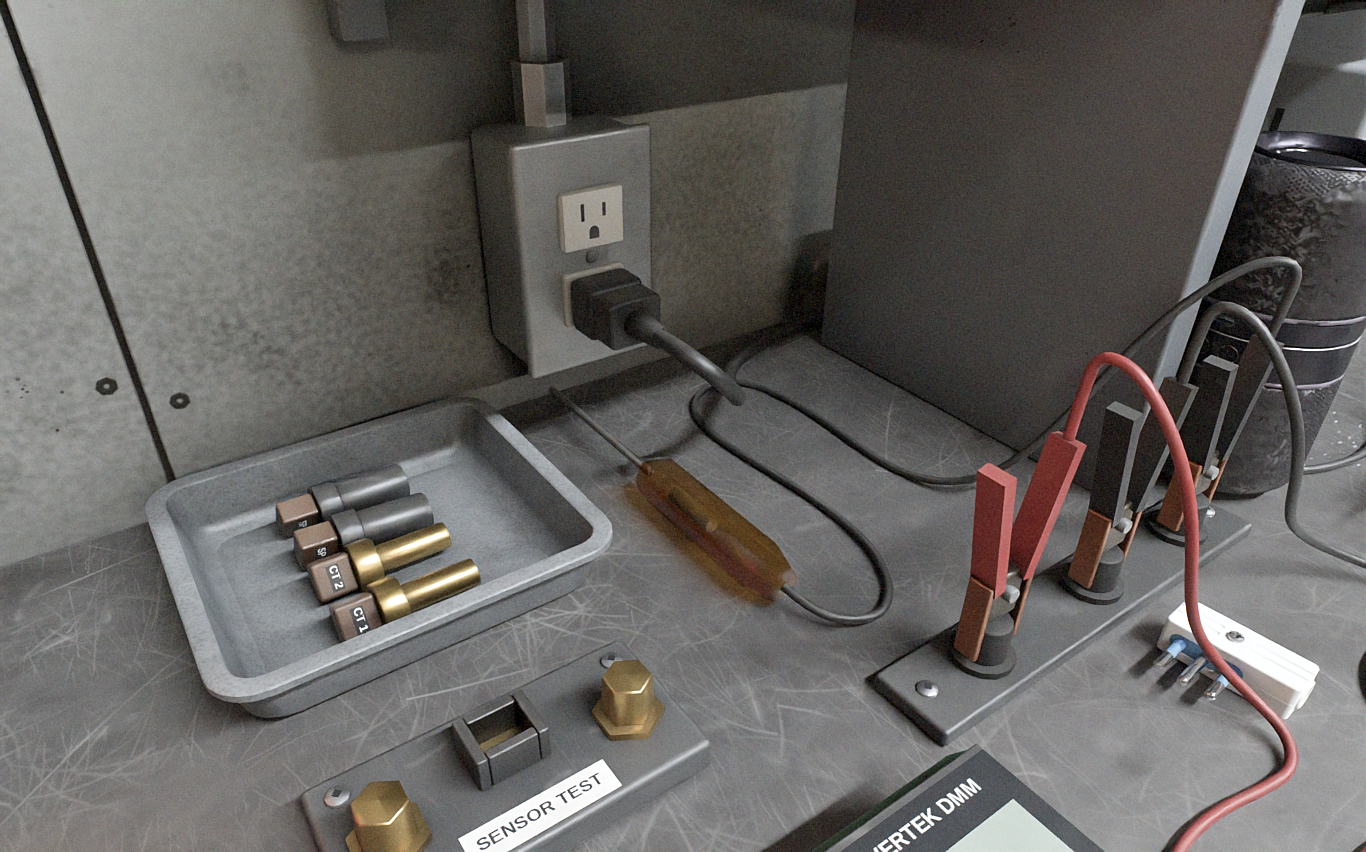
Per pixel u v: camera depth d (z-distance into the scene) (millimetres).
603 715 307
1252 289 389
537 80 417
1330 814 298
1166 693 341
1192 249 373
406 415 448
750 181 550
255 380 427
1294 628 370
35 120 337
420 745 300
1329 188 360
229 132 376
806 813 296
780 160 557
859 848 239
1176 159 367
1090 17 378
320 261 420
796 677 345
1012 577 322
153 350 397
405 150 421
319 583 363
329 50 384
